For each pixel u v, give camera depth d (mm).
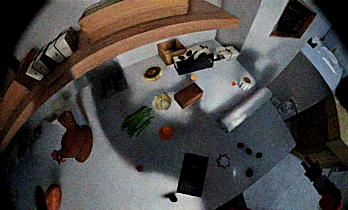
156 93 516
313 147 903
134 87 531
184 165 411
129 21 227
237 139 445
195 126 464
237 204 986
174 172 408
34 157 406
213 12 275
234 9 395
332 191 205
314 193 1051
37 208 310
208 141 444
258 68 823
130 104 500
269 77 1152
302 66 834
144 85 533
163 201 375
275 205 1081
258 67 806
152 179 400
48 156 415
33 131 438
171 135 417
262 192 1154
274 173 1221
